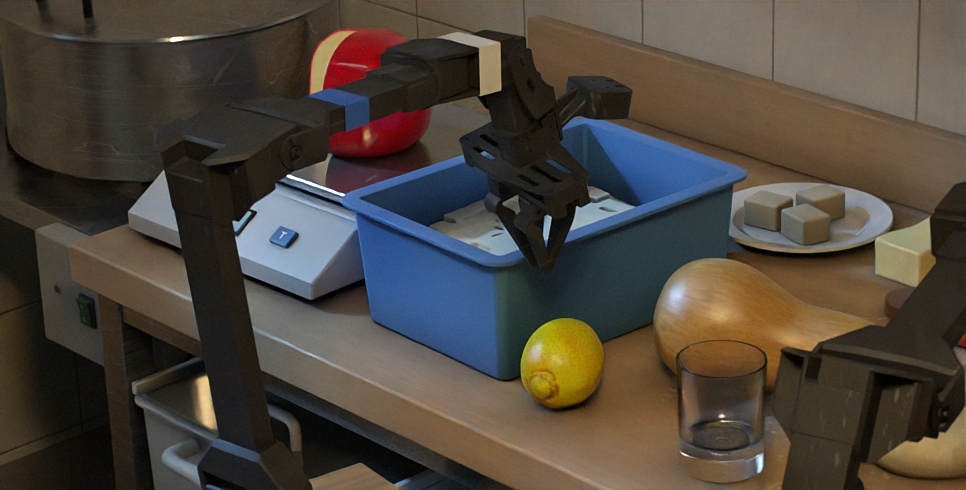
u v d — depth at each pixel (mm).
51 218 3051
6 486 3458
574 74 3125
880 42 2796
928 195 2761
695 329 2326
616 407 2364
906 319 1739
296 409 2979
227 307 1979
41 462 3520
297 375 2523
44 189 3131
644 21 3058
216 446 2063
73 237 2990
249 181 1926
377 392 2431
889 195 2802
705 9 2978
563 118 2252
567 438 2309
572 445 2296
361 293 2626
